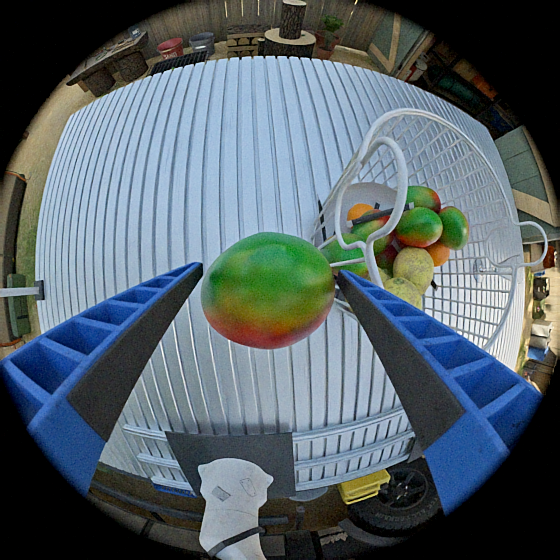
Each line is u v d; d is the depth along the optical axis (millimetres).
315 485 368
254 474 323
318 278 83
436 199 264
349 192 369
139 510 1041
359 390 393
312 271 81
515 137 361
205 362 371
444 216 241
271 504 1156
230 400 374
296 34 662
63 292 342
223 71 368
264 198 378
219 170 373
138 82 348
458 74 760
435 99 421
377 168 395
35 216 992
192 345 369
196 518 681
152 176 361
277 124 379
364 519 635
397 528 451
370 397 403
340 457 375
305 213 383
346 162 390
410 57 805
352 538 483
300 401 384
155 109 357
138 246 363
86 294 356
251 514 211
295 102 382
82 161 345
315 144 385
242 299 82
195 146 367
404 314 68
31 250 992
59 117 964
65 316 347
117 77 1031
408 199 282
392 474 1008
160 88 356
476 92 920
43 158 973
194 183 368
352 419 393
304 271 79
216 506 213
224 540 130
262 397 379
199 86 372
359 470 392
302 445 385
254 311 83
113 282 356
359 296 78
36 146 942
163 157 362
